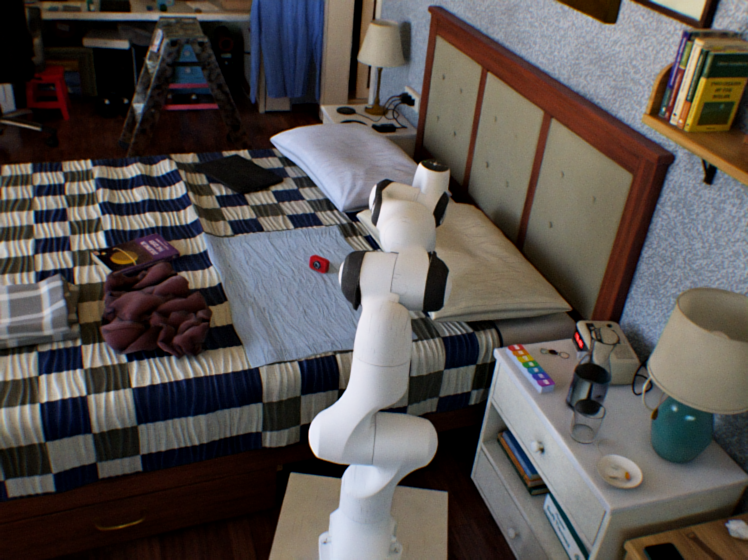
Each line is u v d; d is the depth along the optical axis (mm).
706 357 1593
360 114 3652
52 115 4861
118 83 5096
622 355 2030
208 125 4936
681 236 1960
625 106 2121
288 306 2251
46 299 2105
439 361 2175
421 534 1759
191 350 1998
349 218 2764
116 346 1984
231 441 2061
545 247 2516
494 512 2288
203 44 3929
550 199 2465
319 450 1497
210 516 2224
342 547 1606
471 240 2462
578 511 1832
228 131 4615
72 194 2745
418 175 1853
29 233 2489
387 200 1658
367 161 2945
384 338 1401
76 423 1845
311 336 2135
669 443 1776
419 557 1704
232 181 2906
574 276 2371
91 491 2011
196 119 5008
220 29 5491
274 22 4851
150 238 2481
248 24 5269
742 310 1726
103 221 2577
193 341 1990
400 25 3658
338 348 2097
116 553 2150
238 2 4874
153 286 2176
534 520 2078
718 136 1691
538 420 1973
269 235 2601
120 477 2020
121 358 1992
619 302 2200
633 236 2078
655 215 2046
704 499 1789
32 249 2406
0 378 1884
